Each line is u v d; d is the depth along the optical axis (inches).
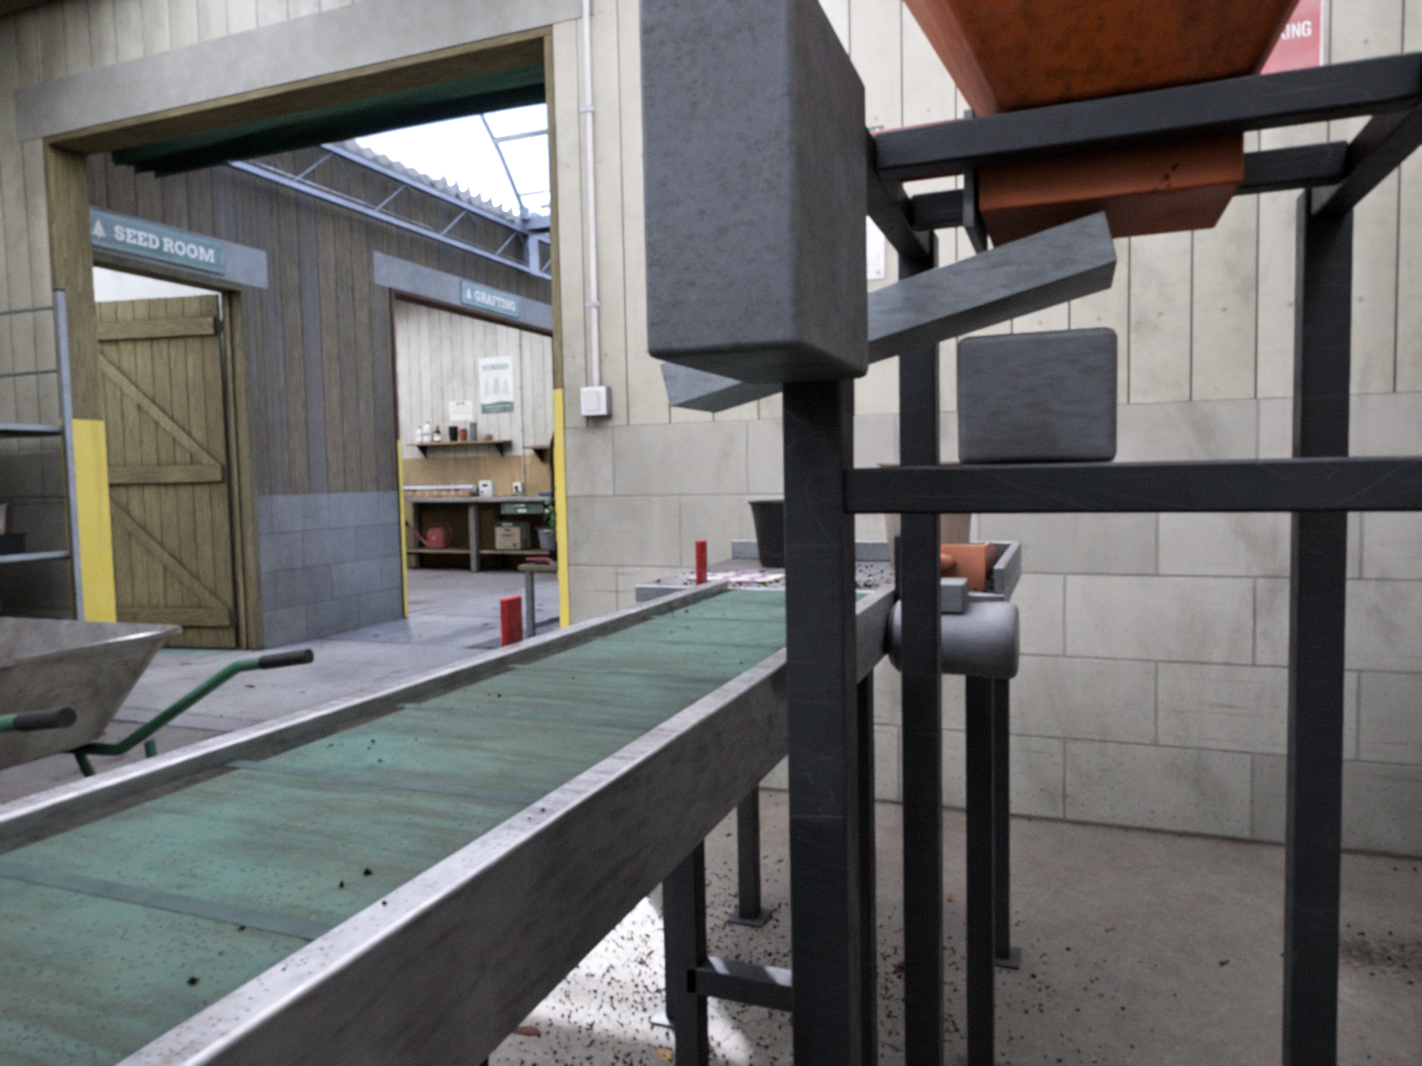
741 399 35.04
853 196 20.94
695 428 112.28
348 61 126.97
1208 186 26.00
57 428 144.98
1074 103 25.94
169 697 166.55
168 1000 12.96
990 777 55.69
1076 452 28.30
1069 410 28.29
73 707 81.44
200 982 13.41
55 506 153.87
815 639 23.85
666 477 114.06
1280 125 24.87
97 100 144.40
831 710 23.82
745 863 78.43
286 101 134.47
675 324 17.70
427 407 408.65
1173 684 95.24
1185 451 93.50
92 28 143.96
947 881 85.56
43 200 150.31
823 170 18.41
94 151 152.88
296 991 12.29
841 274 19.87
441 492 388.12
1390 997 65.60
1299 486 19.98
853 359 20.97
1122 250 94.38
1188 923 76.79
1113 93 25.62
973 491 22.41
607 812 20.34
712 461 111.76
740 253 17.15
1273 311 90.02
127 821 19.93
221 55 134.92
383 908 14.59
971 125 26.92
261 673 186.01
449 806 20.44
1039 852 91.59
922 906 40.88
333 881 16.72
